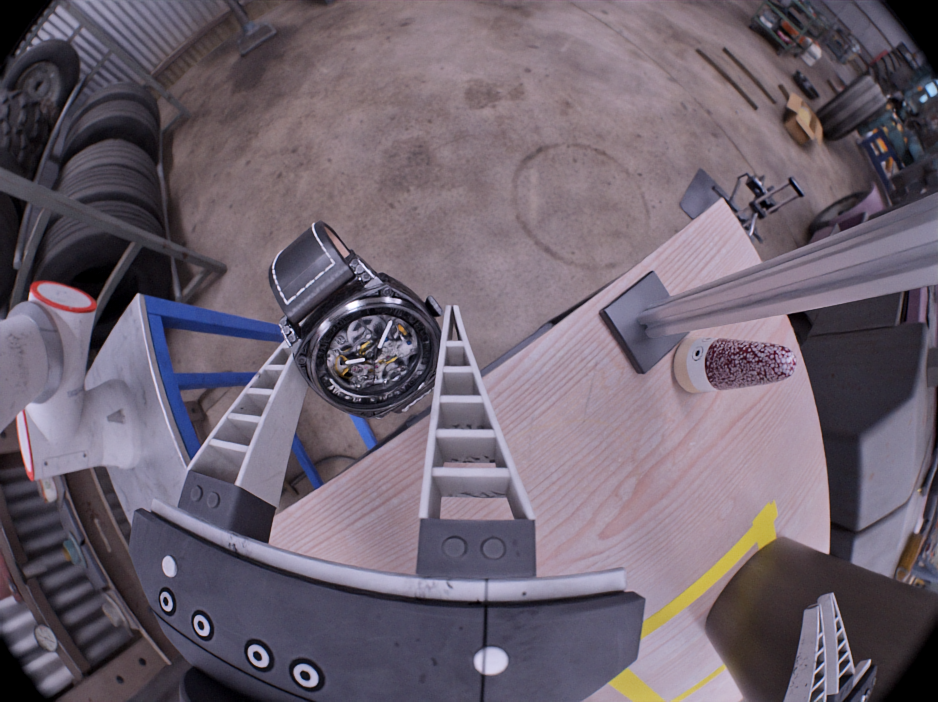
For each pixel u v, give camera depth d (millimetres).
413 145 1190
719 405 230
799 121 963
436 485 72
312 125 1216
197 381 674
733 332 232
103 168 530
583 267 1147
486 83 1199
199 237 1211
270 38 1285
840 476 271
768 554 198
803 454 221
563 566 228
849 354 351
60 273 426
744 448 226
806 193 1126
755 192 794
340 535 235
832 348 421
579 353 236
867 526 191
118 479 305
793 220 1124
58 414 151
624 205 1154
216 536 57
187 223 1220
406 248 1169
